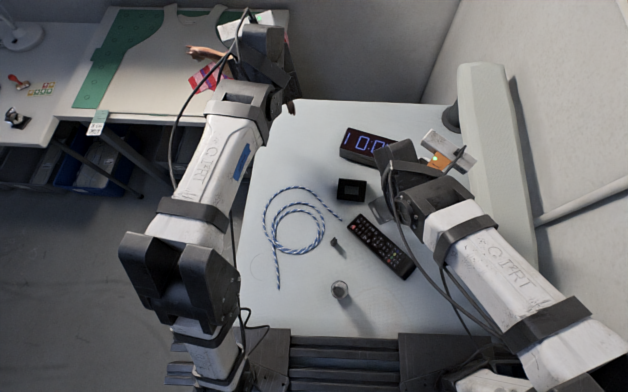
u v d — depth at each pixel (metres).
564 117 0.578
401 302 0.688
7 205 1.828
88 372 1.458
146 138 1.980
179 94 1.071
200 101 1.055
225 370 0.427
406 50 1.400
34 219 1.785
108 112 1.044
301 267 0.727
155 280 0.290
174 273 0.320
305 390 0.594
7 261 1.691
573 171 0.548
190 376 0.597
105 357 1.481
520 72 0.734
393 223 0.761
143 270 0.278
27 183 1.687
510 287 0.262
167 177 1.691
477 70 0.724
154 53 1.155
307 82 1.649
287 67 0.540
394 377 0.596
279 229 0.767
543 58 0.651
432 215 0.334
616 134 0.466
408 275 0.698
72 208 1.803
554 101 0.609
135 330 1.524
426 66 1.478
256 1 1.236
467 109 0.687
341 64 1.510
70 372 1.461
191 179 0.309
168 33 1.195
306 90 1.709
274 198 0.801
